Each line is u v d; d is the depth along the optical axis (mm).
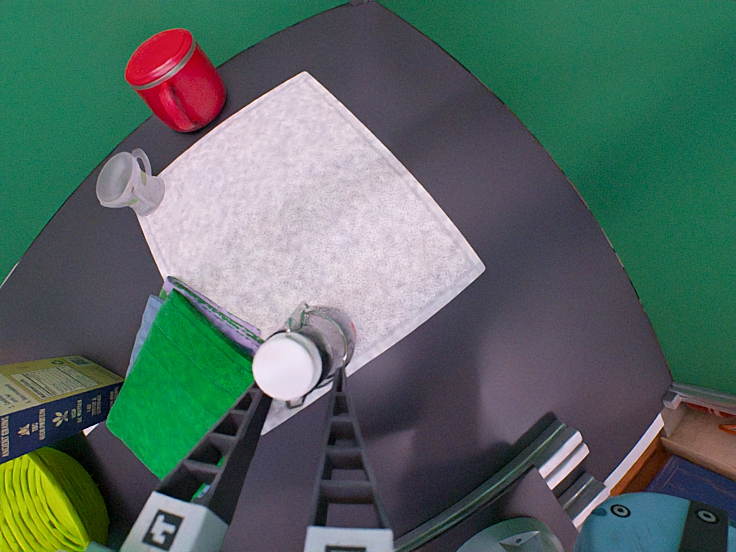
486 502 199
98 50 168
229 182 268
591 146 219
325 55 292
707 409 727
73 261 262
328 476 86
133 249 264
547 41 180
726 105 93
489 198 272
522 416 249
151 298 224
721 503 513
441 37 281
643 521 71
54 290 257
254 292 257
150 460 197
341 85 286
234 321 247
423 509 238
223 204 265
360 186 268
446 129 280
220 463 207
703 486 610
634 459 242
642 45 117
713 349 181
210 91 237
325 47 294
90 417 189
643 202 198
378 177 269
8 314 252
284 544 230
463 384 253
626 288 264
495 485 226
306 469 242
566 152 255
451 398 251
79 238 265
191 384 204
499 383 253
